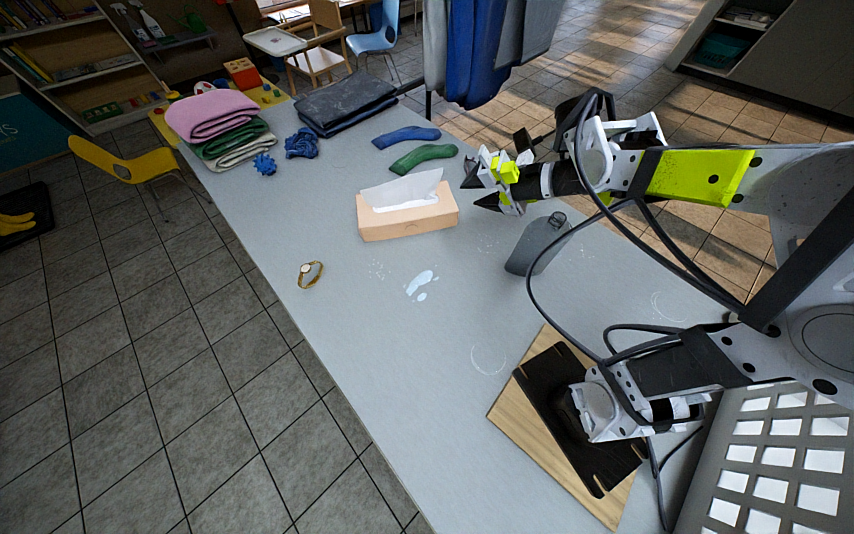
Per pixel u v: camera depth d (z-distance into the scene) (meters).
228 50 2.763
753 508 0.302
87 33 2.129
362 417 0.445
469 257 0.615
